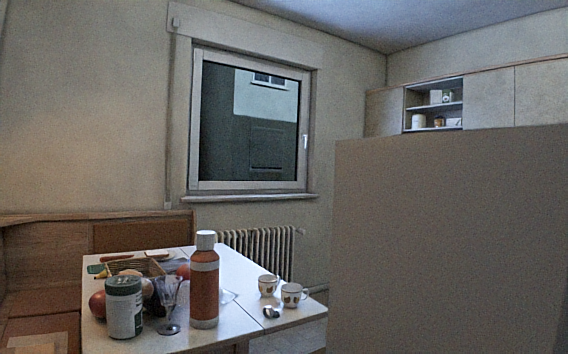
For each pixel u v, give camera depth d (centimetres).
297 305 112.7
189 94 240.9
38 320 134.9
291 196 280.4
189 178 240.7
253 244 257.3
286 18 272.7
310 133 304.9
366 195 62.4
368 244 61.6
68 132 188.5
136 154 212.9
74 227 187.2
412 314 51.0
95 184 199.2
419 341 49.3
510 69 215.5
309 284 305.0
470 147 42.7
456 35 282.1
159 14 215.1
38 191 180.3
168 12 217.6
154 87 217.0
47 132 181.6
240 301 113.8
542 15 219.4
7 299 157.4
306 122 302.6
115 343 80.5
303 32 285.6
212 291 93.3
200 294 91.9
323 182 308.3
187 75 229.5
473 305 41.3
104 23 195.5
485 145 40.7
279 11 259.9
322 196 308.5
